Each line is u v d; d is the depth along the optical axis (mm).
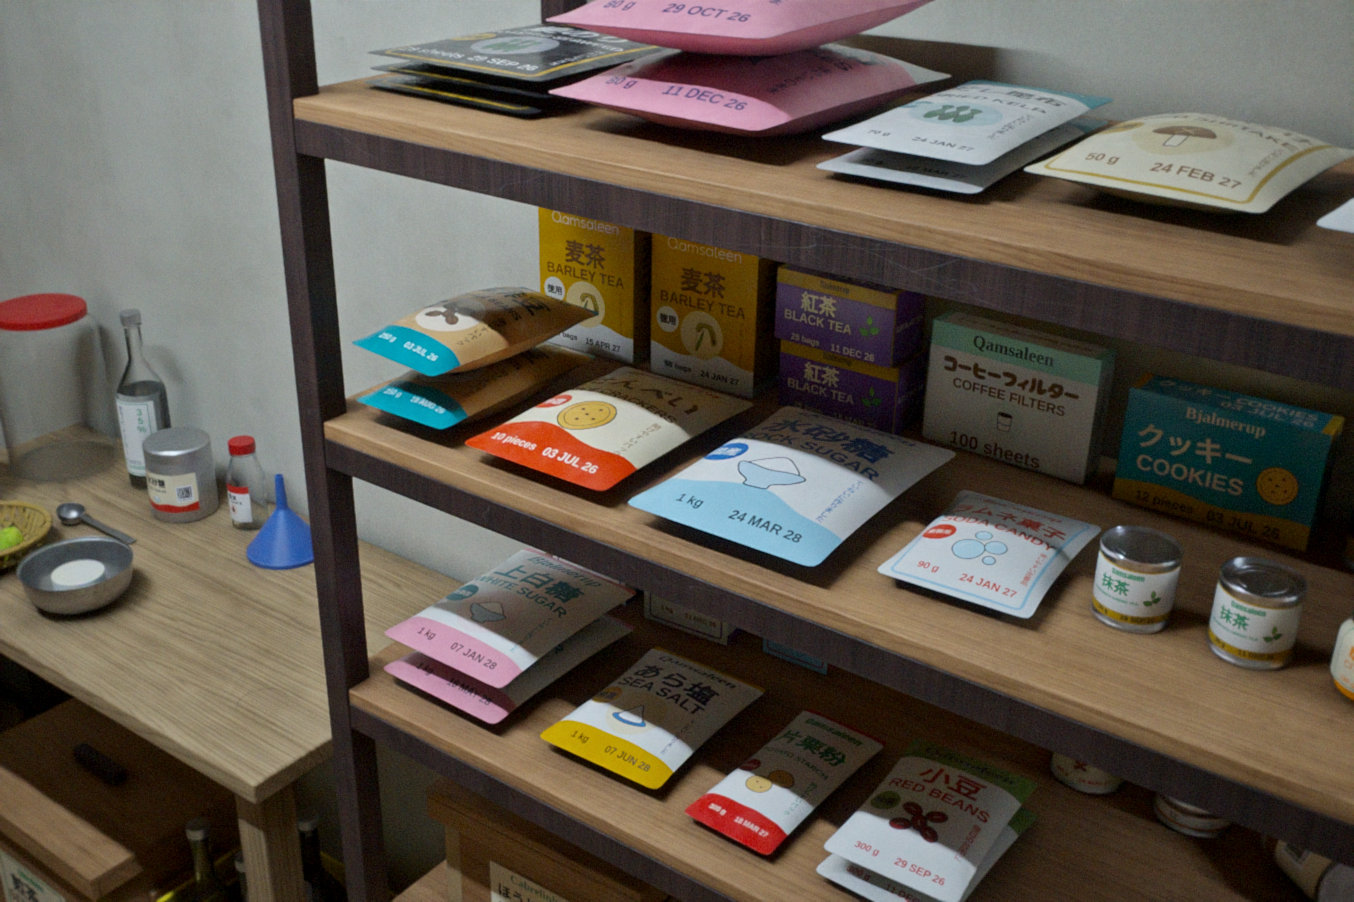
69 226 2365
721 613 1192
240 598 2005
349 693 1568
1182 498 1271
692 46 1121
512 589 1590
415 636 1535
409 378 1425
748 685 1552
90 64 2180
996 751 1487
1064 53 1294
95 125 2225
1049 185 1063
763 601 1163
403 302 1938
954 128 1058
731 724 1522
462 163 1195
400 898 1784
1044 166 1007
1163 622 1102
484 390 1413
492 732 1501
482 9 1683
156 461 2159
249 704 1777
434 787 1665
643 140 1173
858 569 1182
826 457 1260
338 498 1477
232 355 2214
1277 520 1228
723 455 1275
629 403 1373
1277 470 1213
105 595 1935
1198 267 886
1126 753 1005
